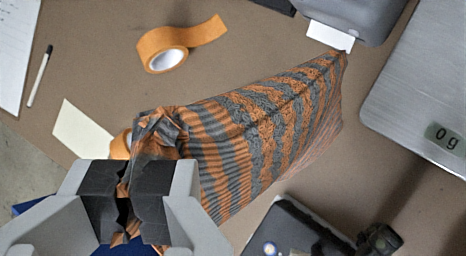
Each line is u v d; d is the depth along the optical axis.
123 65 0.682
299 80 0.118
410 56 0.466
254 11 0.561
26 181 1.965
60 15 0.725
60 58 0.746
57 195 0.088
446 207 0.502
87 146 0.756
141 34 0.654
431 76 0.461
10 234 0.078
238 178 0.125
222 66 0.601
